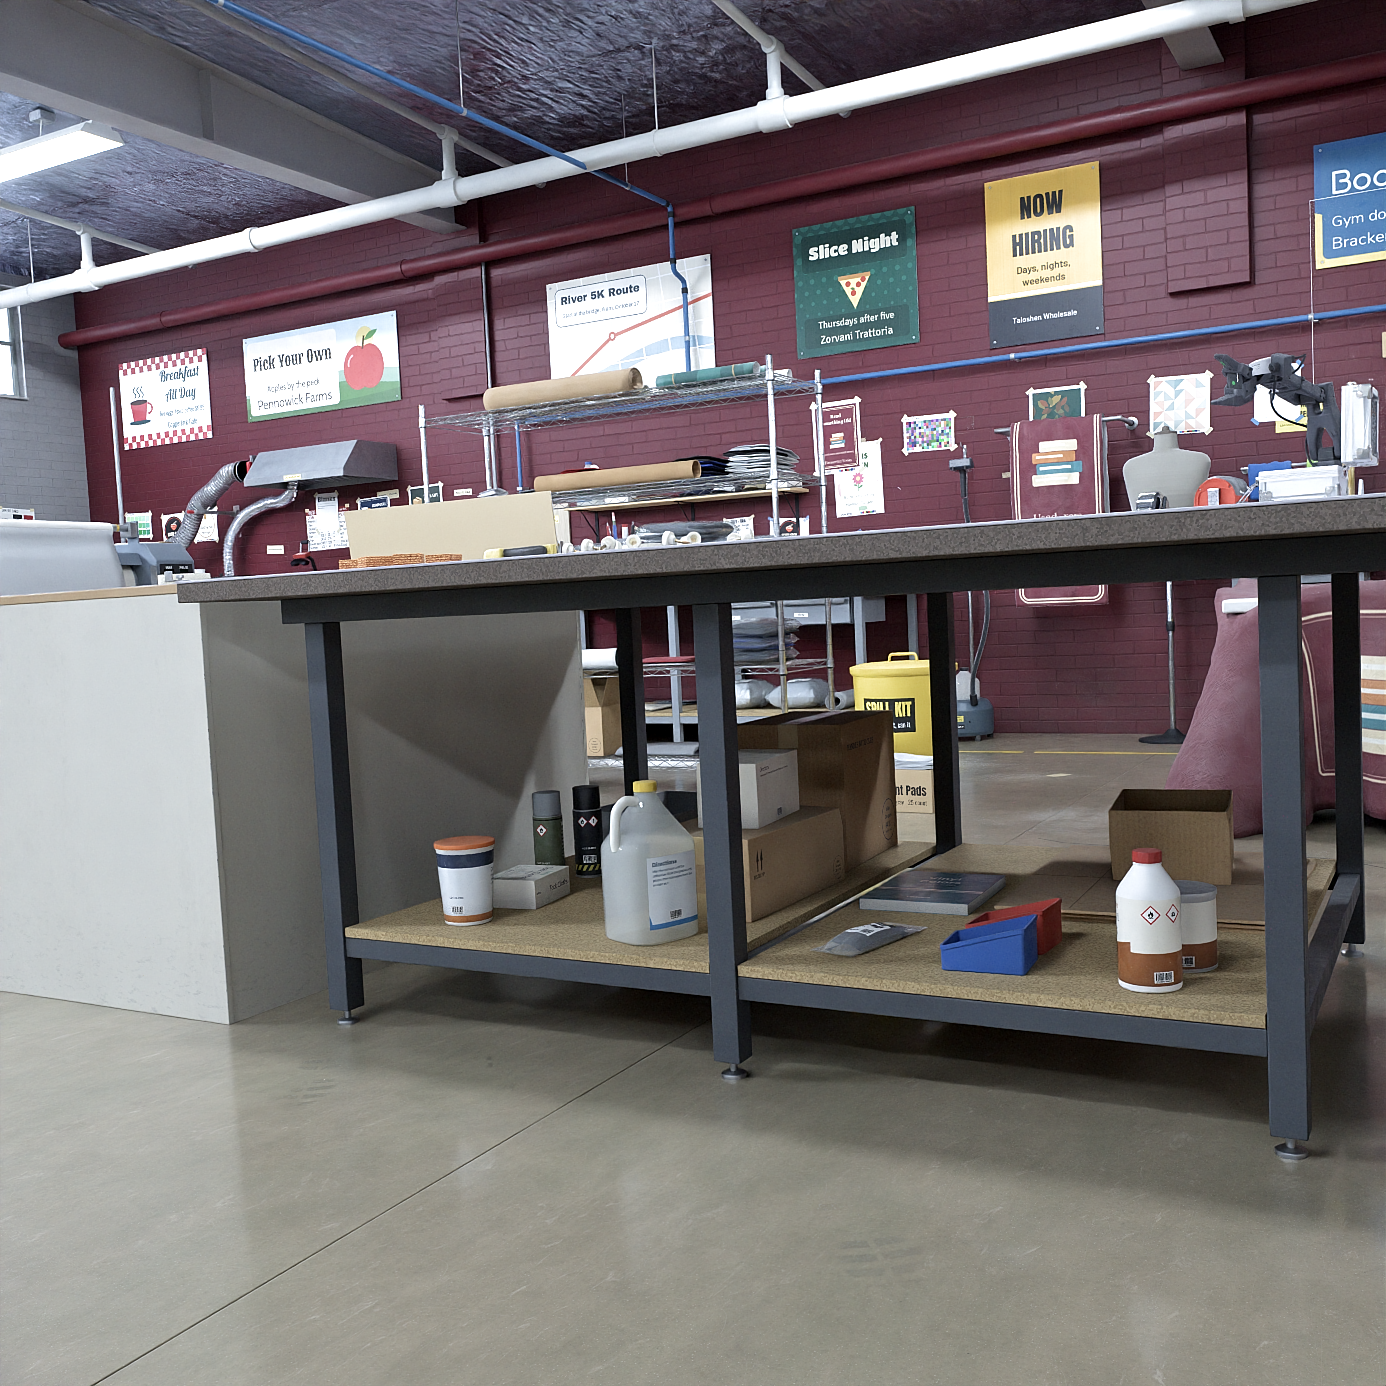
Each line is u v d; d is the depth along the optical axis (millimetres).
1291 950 1901
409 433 9787
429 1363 1507
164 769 2862
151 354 10994
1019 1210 1809
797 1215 1826
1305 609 4326
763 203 8190
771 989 2307
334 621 2710
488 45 7316
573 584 2429
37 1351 1573
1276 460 7061
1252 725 4358
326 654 2733
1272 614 1879
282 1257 1777
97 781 2968
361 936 2745
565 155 7419
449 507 4121
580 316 9005
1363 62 6575
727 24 7129
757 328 8412
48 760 3043
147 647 2858
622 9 6950
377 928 2745
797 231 8222
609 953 2459
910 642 8027
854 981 2230
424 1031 2720
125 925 2961
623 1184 1951
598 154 7521
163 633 2832
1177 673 7379
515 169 7794
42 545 7602
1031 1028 2095
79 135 7846
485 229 9331
